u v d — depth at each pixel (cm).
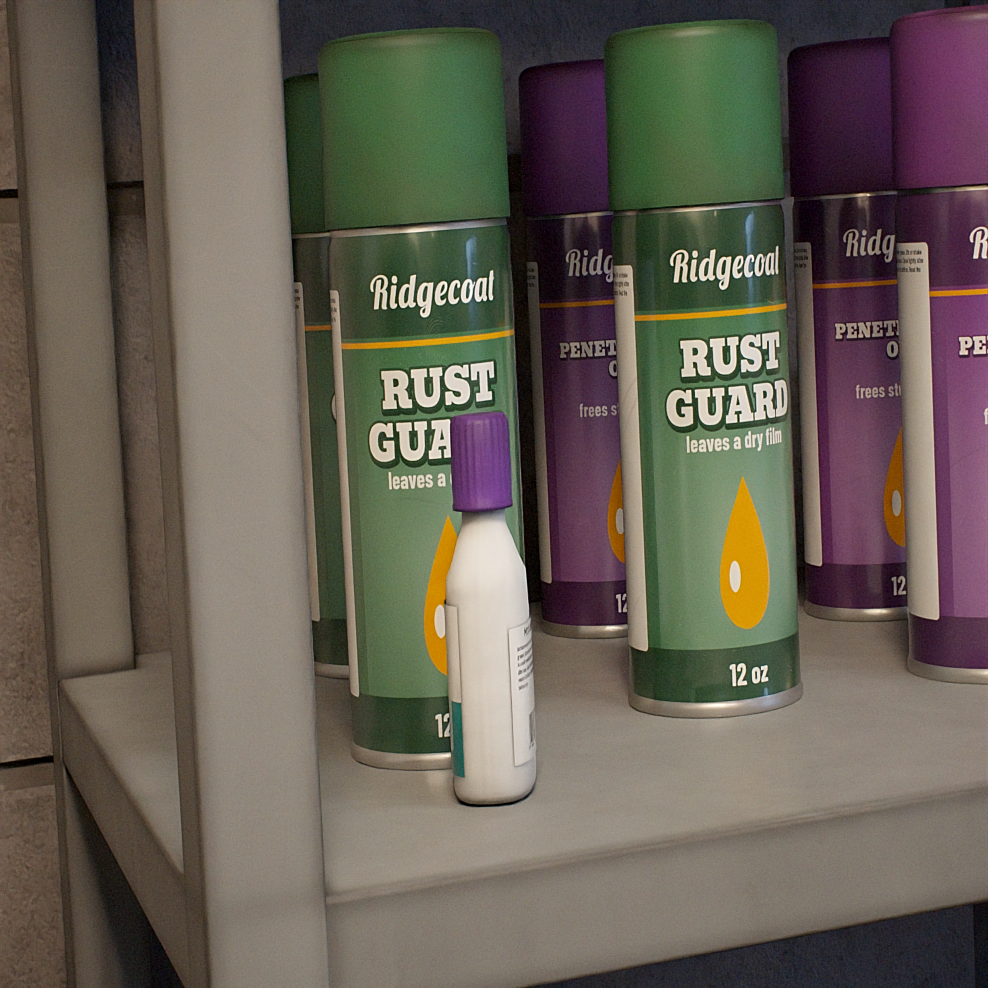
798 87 93.9
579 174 93.0
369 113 72.8
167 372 59.7
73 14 93.0
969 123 79.2
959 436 80.4
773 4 108.1
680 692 79.0
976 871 67.6
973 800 67.4
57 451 93.9
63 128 93.1
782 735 75.4
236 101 58.8
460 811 68.8
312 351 89.6
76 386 94.0
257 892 60.3
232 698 59.7
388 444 73.6
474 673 68.5
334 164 74.0
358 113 73.0
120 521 94.9
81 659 94.7
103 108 98.1
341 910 61.2
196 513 59.1
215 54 58.5
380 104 72.6
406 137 72.6
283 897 60.5
